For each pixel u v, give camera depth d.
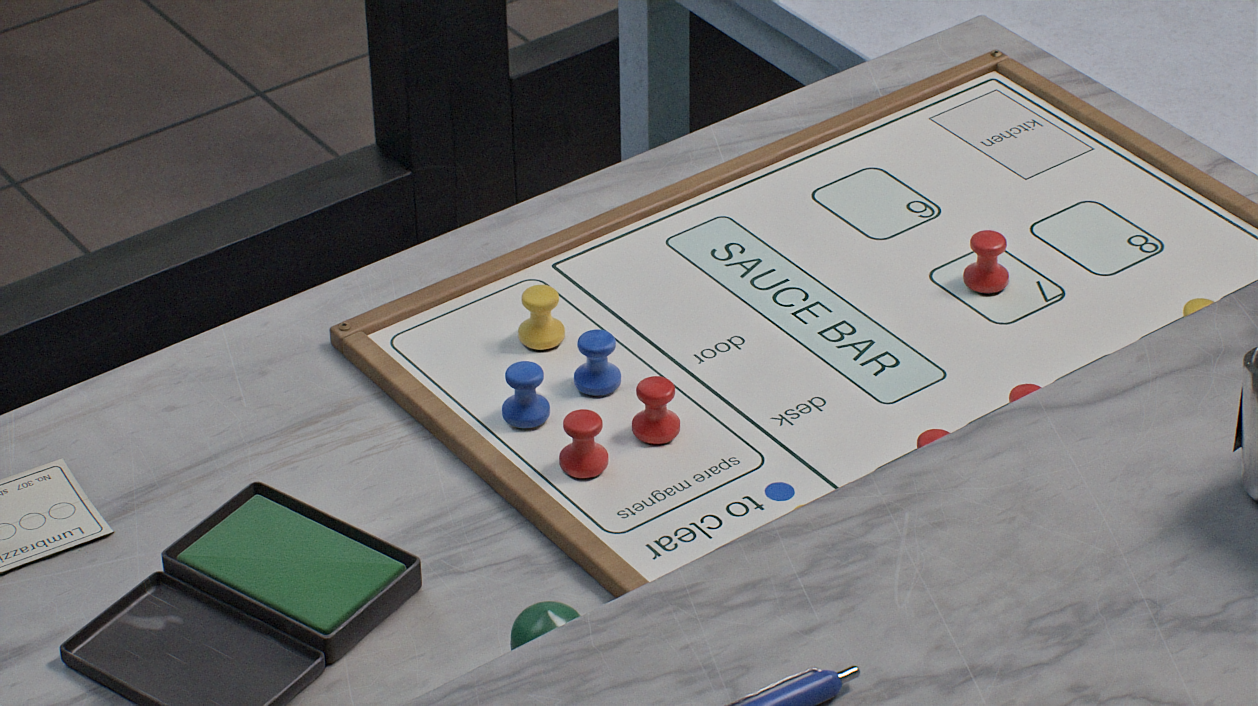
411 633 1.217
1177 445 1.086
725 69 3.095
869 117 1.523
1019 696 0.978
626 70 2.111
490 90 2.905
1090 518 1.052
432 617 1.225
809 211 1.458
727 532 1.257
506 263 1.417
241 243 2.783
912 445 1.304
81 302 2.701
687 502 1.274
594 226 1.442
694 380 1.346
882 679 0.986
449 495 1.290
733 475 1.289
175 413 1.342
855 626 1.007
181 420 1.337
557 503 1.268
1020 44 1.600
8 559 1.257
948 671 0.988
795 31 1.897
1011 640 1.000
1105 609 1.013
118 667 1.198
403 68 2.806
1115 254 1.423
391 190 2.867
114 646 1.209
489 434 1.315
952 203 1.462
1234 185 1.483
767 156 1.491
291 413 1.340
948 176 1.482
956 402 1.329
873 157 1.498
